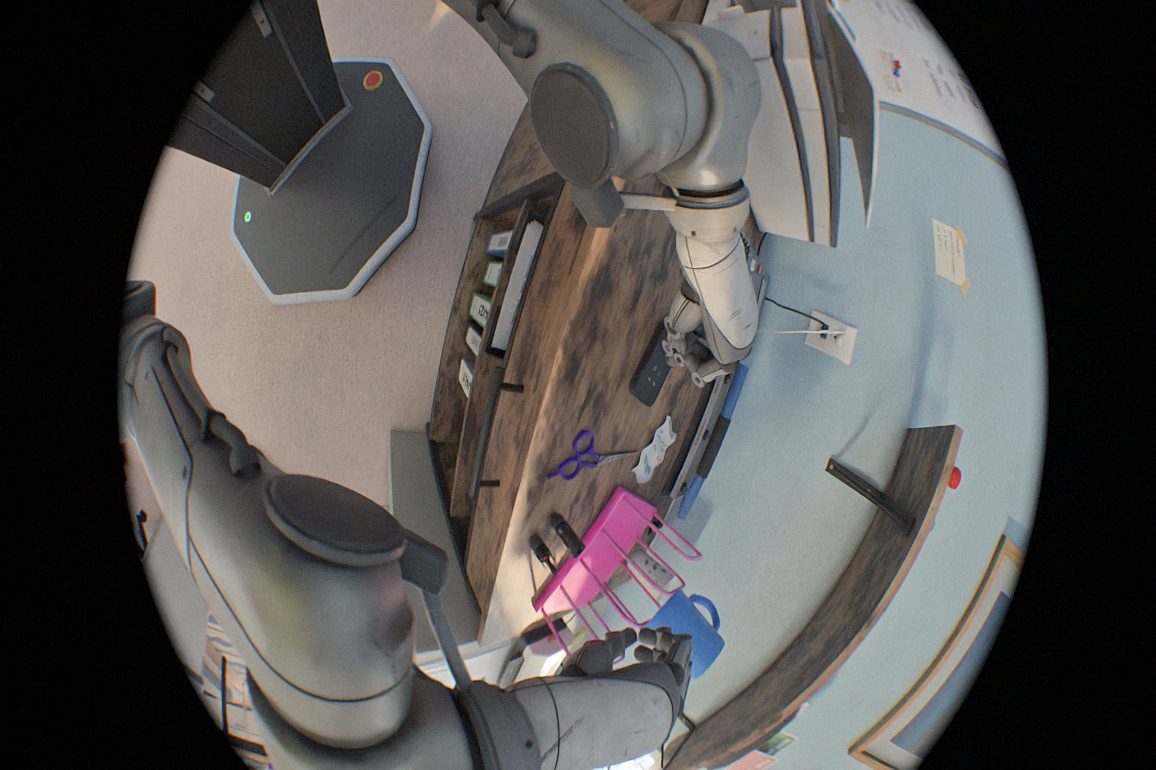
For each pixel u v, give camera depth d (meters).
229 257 0.218
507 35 0.053
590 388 0.289
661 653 0.168
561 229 0.312
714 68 0.063
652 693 0.095
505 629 0.361
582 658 0.117
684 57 0.060
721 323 0.181
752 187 0.333
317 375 0.563
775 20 0.084
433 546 0.100
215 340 0.234
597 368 0.286
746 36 0.122
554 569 0.278
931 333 0.183
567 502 0.334
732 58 0.064
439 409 0.787
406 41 0.330
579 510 0.358
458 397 0.819
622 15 0.052
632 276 0.273
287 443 0.515
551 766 0.061
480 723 0.060
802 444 0.409
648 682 0.100
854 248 0.323
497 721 0.063
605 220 0.123
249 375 0.369
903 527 0.145
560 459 0.297
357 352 0.644
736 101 0.076
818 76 0.092
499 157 0.714
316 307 0.509
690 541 0.566
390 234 0.436
